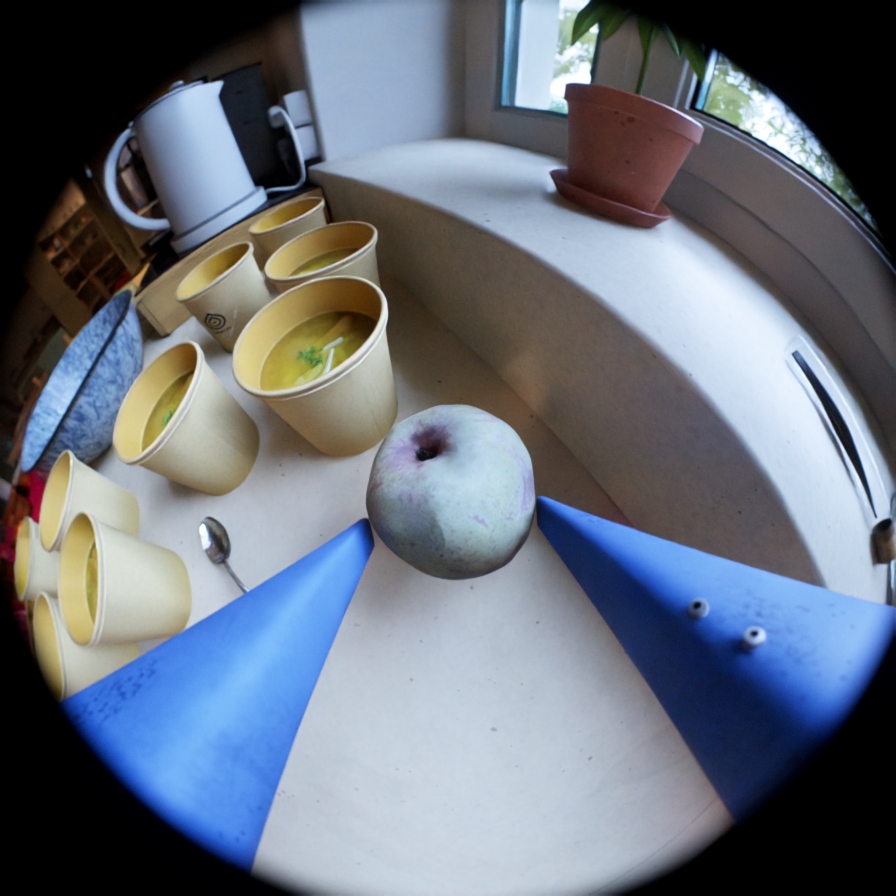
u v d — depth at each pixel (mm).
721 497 105
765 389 97
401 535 95
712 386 95
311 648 53
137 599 101
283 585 61
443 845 81
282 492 199
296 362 169
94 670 65
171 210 186
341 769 112
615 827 76
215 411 155
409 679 147
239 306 221
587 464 201
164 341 292
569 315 136
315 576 68
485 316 203
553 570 177
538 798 102
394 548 102
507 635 160
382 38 136
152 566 128
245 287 215
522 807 99
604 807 90
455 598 171
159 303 251
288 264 208
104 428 173
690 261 148
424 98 271
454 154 262
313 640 55
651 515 162
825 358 122
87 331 186
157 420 153
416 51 177
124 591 92
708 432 99
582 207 172
